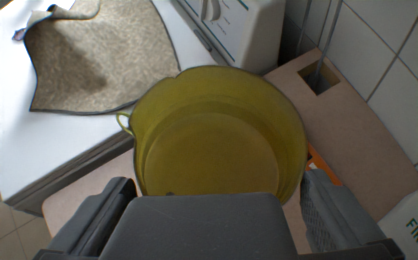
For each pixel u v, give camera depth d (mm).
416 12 322
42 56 553
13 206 519
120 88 548
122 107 537
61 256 75
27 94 580
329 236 111
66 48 522
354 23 457
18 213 1437
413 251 375
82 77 549
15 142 538
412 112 432
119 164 535
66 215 506
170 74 558
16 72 609
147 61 564
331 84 601
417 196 408
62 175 536
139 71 552
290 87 566
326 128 528
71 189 524
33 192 527
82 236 102
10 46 647
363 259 68
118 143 552
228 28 536
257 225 51
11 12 704
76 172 547
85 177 531
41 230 1394
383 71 453
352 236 94
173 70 561
